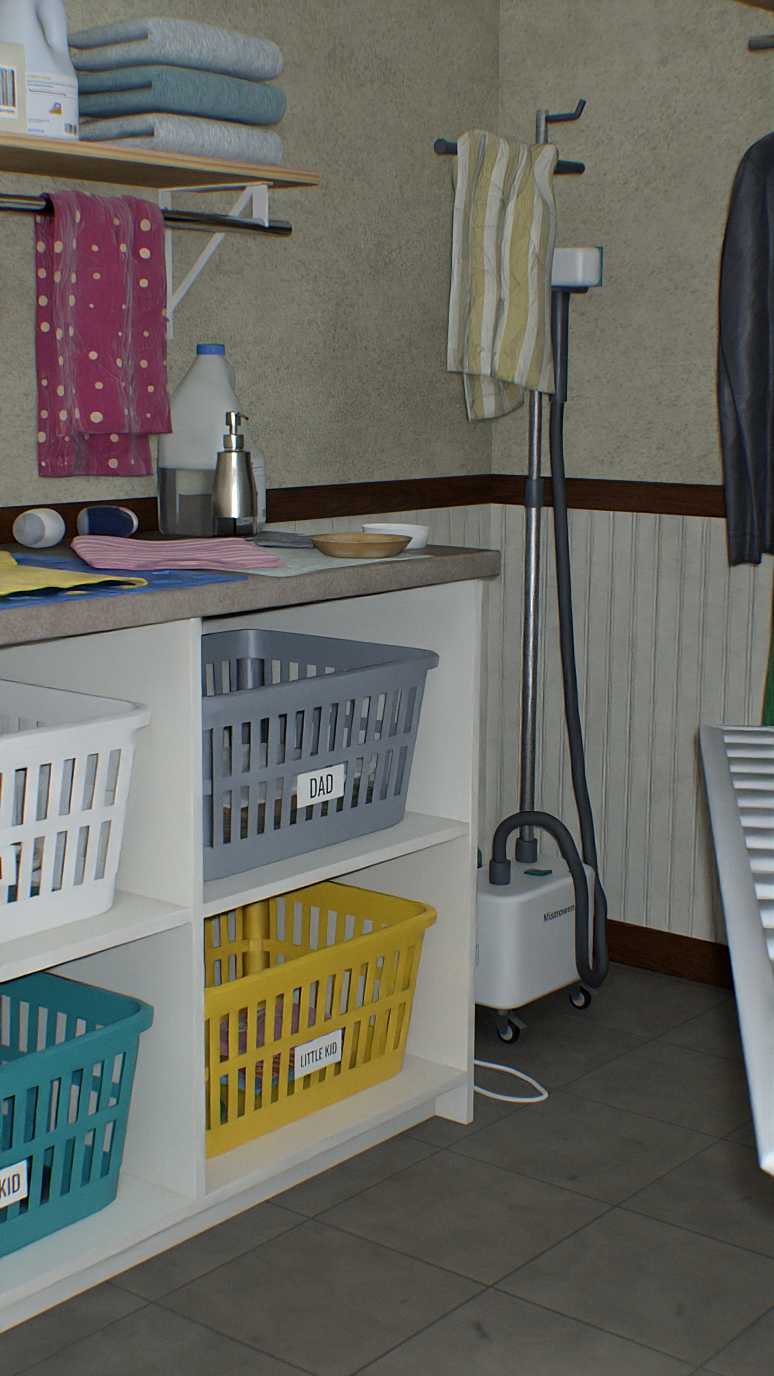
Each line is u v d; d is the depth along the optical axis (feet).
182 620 7.653
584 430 11.909
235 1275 8.016
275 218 10.519
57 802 7.380
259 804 8.756
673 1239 8.379
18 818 8.473
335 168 10.863
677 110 11.216
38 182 9.185
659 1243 8.340
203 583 7.588
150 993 8.067
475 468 12.259
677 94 11.203
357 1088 9.204
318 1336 7.521
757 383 9.291
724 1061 10.526
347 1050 9.071
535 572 11.010
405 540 8.641
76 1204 7.800
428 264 11.634
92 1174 7.841
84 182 9.412
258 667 9.930
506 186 9.884
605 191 11.593
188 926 7.864
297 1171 8.889
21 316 9.196
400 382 11.551
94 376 8.609
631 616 11.868
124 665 7.904
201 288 10.130
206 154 8.995
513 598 12.422
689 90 11.150
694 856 11.805
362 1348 7.432
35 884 8.115
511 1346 7.457
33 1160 7.537
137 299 8.806
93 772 8.114
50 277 8.520
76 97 8.608
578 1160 9.199
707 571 11.486
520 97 11.891
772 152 9.207
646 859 12.032
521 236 9.982
